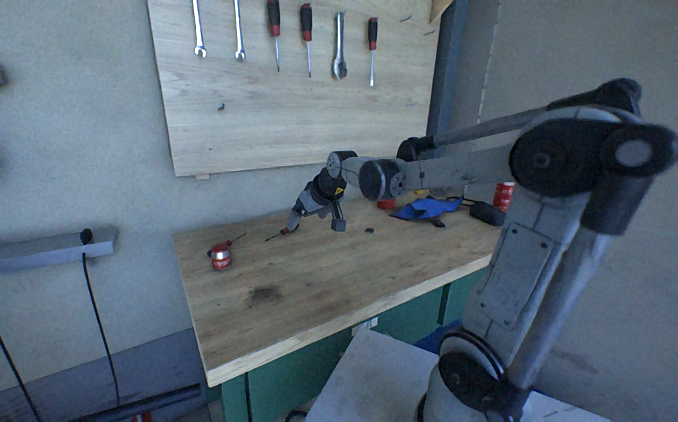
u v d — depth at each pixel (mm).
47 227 819
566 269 164
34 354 894
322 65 1050
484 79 1307
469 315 268
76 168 813
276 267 736
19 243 780
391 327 696
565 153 167
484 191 1390
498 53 1240
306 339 542
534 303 221
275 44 946
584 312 1127
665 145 126
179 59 826
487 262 826
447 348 281
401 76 1247
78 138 796
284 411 589
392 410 442
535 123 195
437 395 293
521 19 1149
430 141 352
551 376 1267
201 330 532
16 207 773
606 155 143
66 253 730
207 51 855
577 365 1176
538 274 215
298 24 965
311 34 951
